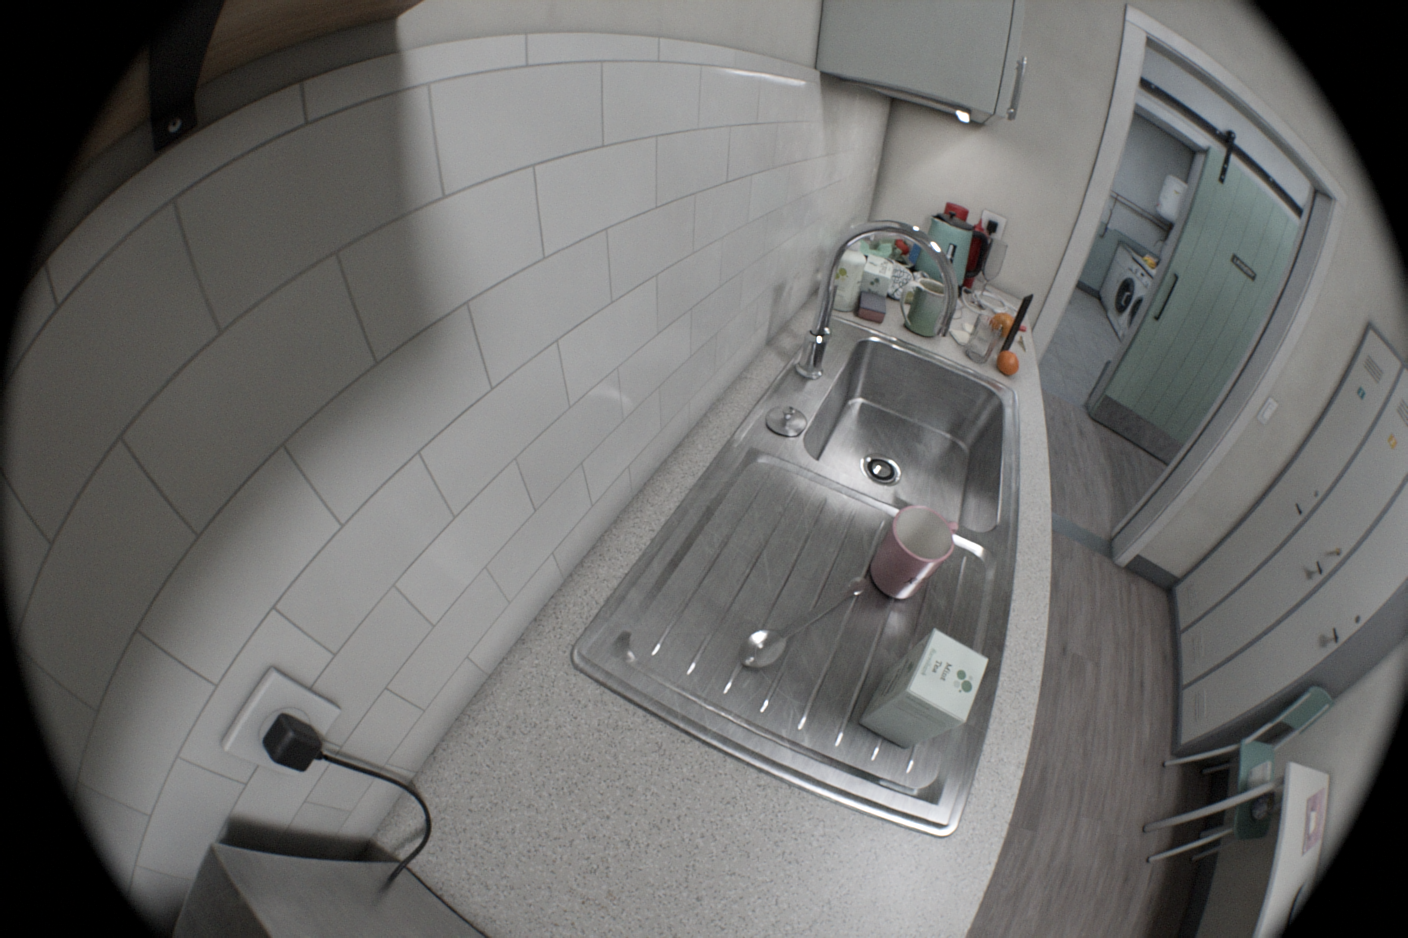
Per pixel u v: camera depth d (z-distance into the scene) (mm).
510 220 257
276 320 143
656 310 481
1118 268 3651
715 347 671
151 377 82
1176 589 1451
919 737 385
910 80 484
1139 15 322
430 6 113
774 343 898
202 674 128
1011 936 699
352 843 264
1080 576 1608
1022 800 1028
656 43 263
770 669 485
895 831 357
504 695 436
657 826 362
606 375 450
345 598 242
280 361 154
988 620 519
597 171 302
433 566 322
